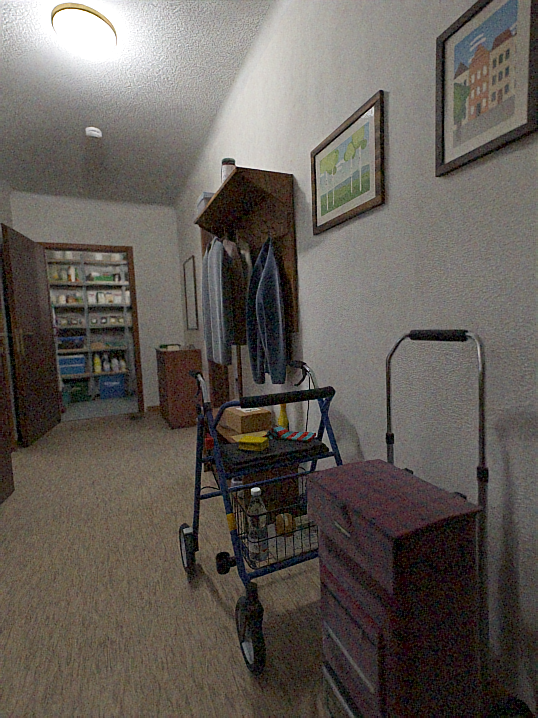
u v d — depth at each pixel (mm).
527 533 903
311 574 1552
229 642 1241
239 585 1505
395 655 766
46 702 1077
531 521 892
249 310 2025
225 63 2195
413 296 1176
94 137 2878
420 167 1117
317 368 1756
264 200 2122
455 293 1035
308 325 1806
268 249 2015
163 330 4760
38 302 3888
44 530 1994
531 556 899
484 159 934
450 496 873
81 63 2157
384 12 1212
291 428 2065
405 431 1252
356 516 821
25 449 3407
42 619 1381
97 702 1068
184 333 4810
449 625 789
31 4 1774
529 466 886
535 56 800
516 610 945
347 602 886
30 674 1165
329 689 1072
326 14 1499
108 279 5660
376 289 1334
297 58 1727
